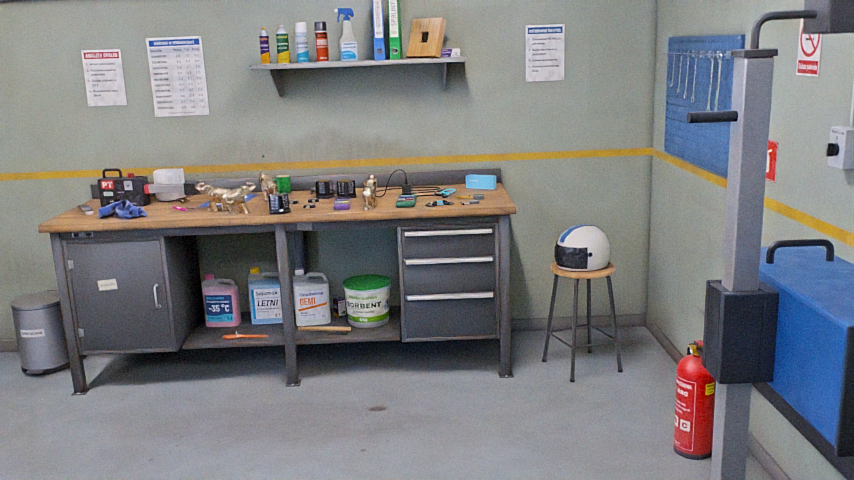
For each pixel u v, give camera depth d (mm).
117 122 4317
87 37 4206
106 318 3915
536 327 4628
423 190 4249
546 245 4516
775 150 2878
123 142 4343
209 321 4242
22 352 4265
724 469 1809
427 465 3201
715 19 3401
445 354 4336
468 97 4309
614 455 3221
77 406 3868
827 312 1499
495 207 3759
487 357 4272
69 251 3830
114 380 4161
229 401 3858
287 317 3921
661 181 4241
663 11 4094
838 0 1538
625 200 4459
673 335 4142
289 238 4487
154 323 3925
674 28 3934
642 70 4286
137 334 3937
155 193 4249
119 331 3932
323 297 4191
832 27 1550
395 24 3928
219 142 4350
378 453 3310
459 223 3821
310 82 4278
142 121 4317
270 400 3851
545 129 4356
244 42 4223
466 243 3846
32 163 4365
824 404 1514
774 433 2986
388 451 3323
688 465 3125
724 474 1813
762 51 1579
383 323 4176
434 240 3840
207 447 3416
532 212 4469
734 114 1633
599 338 4480
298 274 4172
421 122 4338
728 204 1703
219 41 4220
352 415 3661
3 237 4464
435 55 4051
